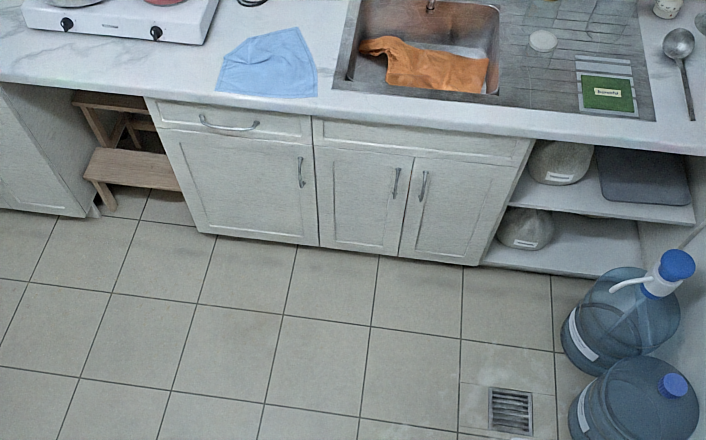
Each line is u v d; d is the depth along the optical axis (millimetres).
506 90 1602
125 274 2332
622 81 1608
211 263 2355
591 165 1985
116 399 2082
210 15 1715
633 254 2234
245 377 2118
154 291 2293
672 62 1657
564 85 1610
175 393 2091
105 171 2279
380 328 2211
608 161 1988
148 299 2277
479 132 1576
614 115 1553
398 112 1567
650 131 1529
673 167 1975
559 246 2253
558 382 2106
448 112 1566
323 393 2087
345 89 1607
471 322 2222
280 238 2260
